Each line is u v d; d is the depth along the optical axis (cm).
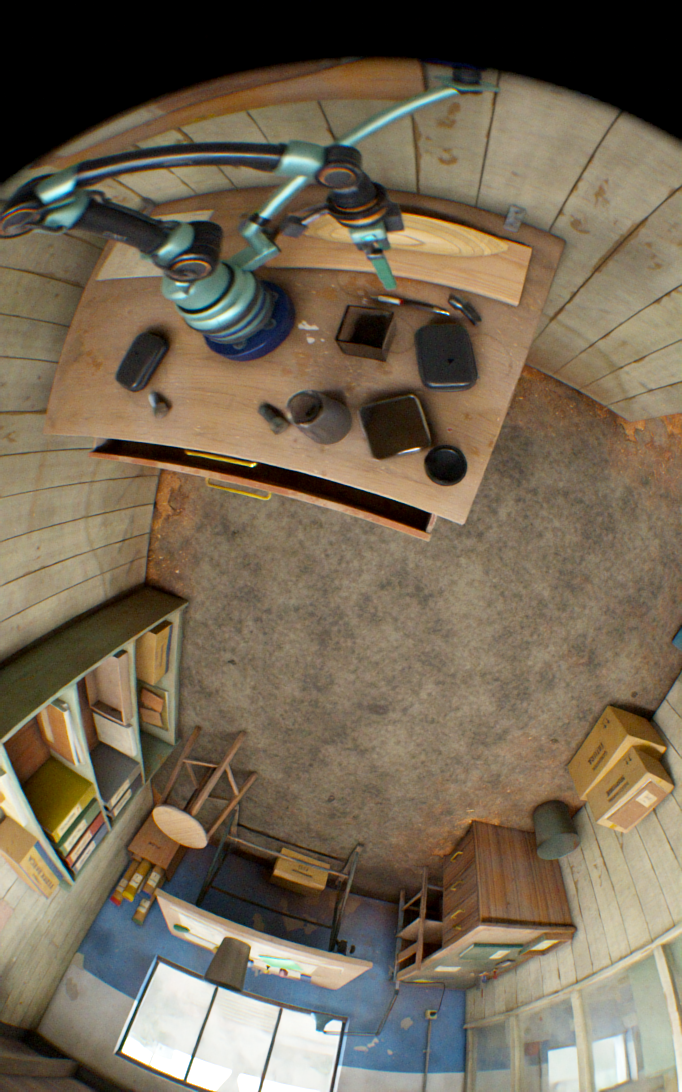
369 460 60.8
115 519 127.0
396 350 50.7
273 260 40.7
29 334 41.1
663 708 161.5
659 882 115.9
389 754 198.0
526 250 34.8
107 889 186.4
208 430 60.0
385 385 54.1
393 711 185.6
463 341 45.2
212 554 160.3
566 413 115.5
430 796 209.0
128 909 187.6
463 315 45.7
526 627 158.6
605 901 142.7
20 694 82.5
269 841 250.4
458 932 164.0
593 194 15.7
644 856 133.5
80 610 124.8
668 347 49.5
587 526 135.1
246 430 59.8
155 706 188.7
